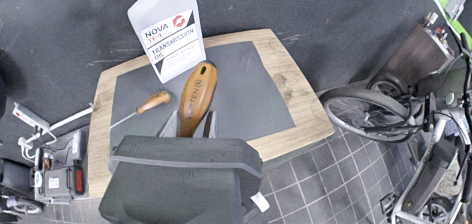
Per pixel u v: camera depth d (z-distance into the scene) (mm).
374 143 1017
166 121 141
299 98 374
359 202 810
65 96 402
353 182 880
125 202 61
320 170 925
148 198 66
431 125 292
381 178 879
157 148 93
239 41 462
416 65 783
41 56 214
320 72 945
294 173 918
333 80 1113
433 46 546
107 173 264
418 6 450
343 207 803
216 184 79
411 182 422
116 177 72
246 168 91
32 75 224
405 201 426
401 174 879
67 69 326
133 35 379
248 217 633
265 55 437
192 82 150
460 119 175
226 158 92
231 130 329
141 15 207
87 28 271
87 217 641
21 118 253
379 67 1175
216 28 478
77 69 354
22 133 329
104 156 281
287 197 849
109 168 88
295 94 379
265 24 517
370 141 1026
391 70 1085
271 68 414
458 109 181
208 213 65
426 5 424
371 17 558
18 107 220
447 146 239
